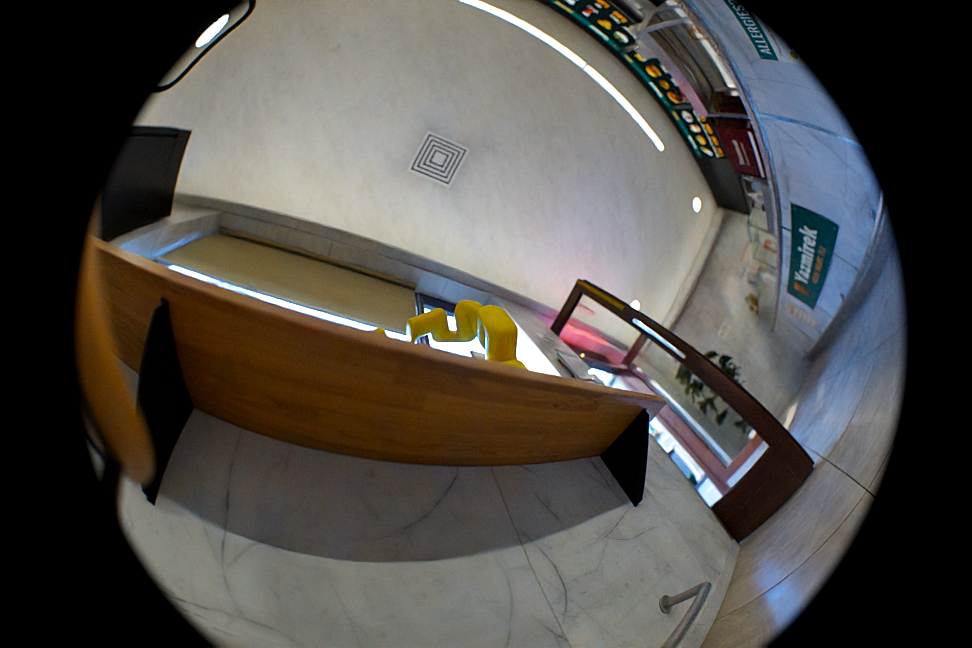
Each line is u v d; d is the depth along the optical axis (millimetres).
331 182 1464
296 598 108
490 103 1474
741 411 688
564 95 1528
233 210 1022
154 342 103
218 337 193
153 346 101
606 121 1751
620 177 2156
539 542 375
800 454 325
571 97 1549
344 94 1056
